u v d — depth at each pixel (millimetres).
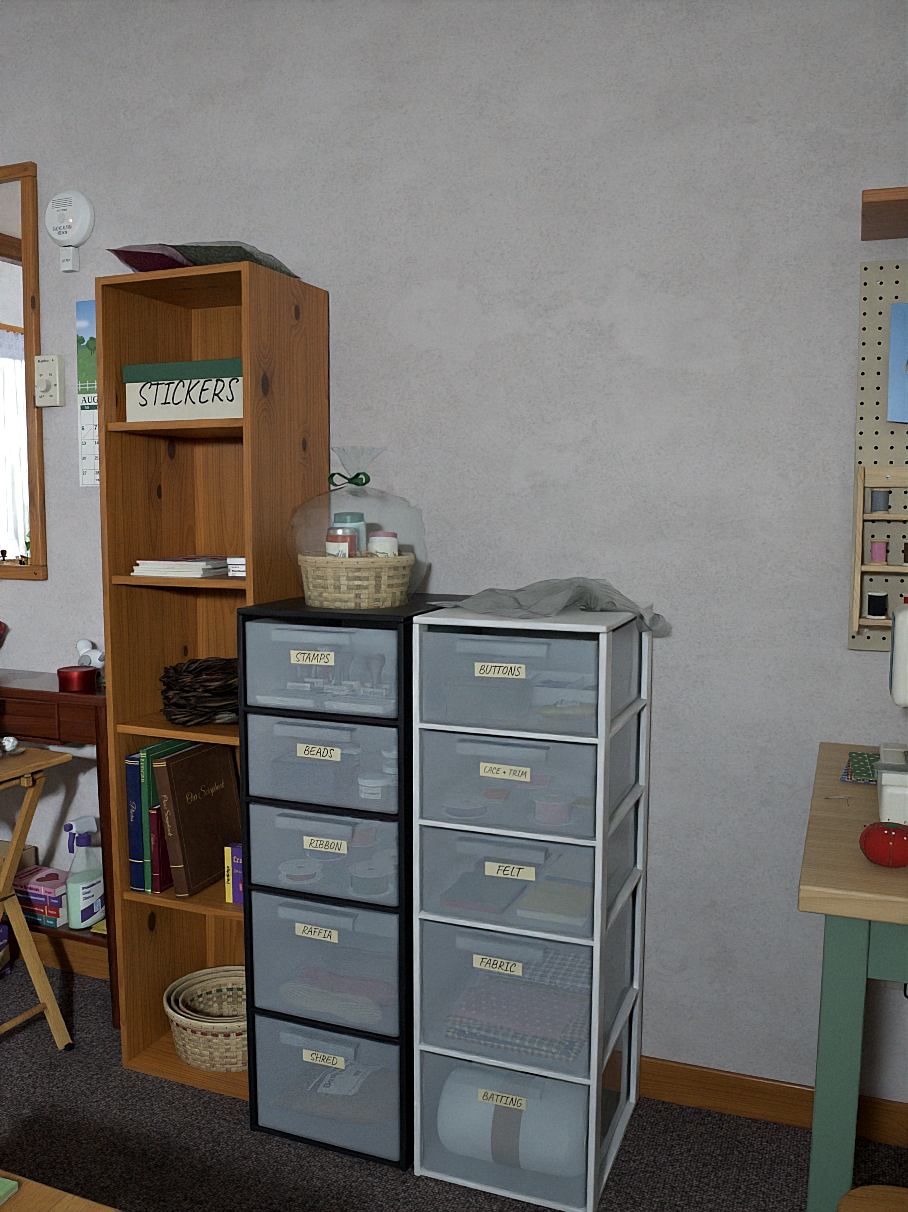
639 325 1903
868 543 1769
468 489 2058
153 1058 2135
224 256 1894
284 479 1983
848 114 1735
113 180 2305
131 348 2051
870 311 1732
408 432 2094
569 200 1928
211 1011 2252
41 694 2248
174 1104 1996
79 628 2458
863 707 1819
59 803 2534
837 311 1774
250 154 2169
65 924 2372
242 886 2024
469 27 1967
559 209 1937
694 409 1880
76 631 2462
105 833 2235
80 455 2403
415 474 2097
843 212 1754
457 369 2043
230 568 1946
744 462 1856
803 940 1895
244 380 1860
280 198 2153
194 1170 1794
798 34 1752
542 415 1987
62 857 2548
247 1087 2032
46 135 2364
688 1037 1994
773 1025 1930
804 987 1902
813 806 1445
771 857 1903
